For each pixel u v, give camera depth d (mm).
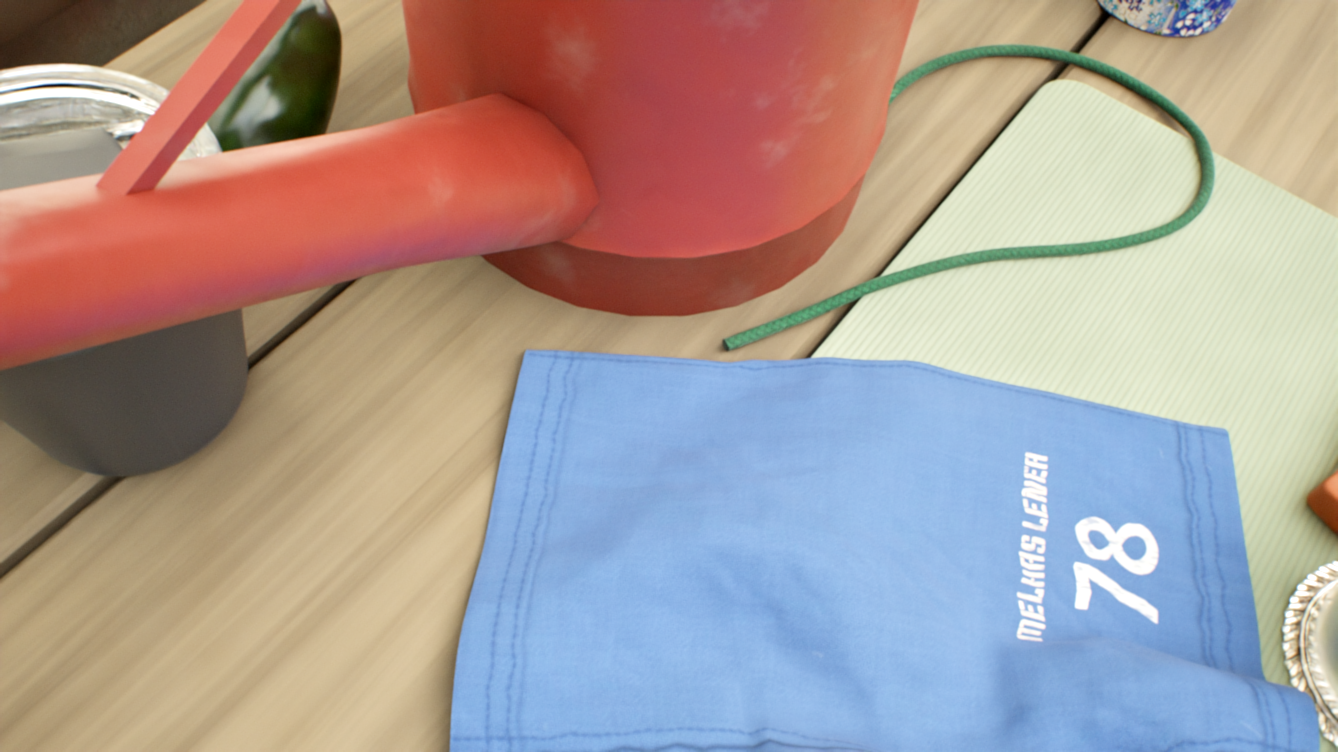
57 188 192
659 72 304
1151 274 421
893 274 404
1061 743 314
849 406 371
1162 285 419
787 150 343
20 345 179
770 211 364
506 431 368
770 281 400
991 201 432
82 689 315
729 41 298
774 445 361
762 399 376
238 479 351
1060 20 494
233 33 208
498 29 309
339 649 327
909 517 353
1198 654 343
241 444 357
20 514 340
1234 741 302
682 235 361
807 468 352
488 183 293
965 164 448
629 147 328
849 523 341
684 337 393
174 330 290
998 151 446
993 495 364
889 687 323
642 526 337
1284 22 506
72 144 295
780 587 329
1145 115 468
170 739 311
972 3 494
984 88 468
